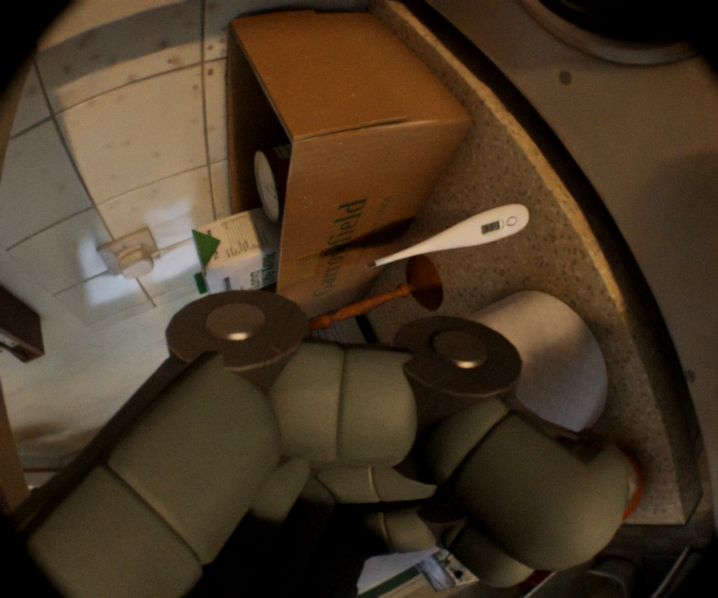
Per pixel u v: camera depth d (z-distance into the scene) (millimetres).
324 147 207
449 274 342
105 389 964
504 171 240
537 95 200
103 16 143
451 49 248
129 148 320
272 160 330
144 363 941
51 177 277
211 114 345
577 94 174
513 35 190
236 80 296
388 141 228
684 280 154
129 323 689
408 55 261
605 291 198
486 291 304
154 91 275
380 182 271
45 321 494
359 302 353
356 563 75
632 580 1065
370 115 208
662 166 145
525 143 222
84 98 229
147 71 249
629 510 175
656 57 113
